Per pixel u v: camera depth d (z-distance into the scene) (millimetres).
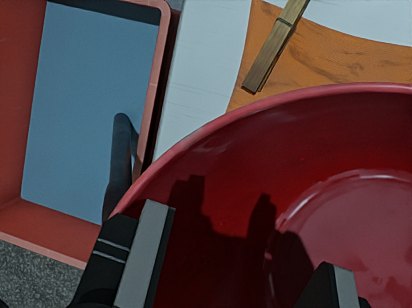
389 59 372
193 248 366
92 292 109
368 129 332
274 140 325
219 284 396
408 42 369
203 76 412
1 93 762
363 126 327
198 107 417
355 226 394
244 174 352
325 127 325
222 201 361
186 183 312
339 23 379
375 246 392
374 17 372
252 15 393
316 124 317
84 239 789
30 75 809
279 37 374
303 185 392
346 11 376
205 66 410
